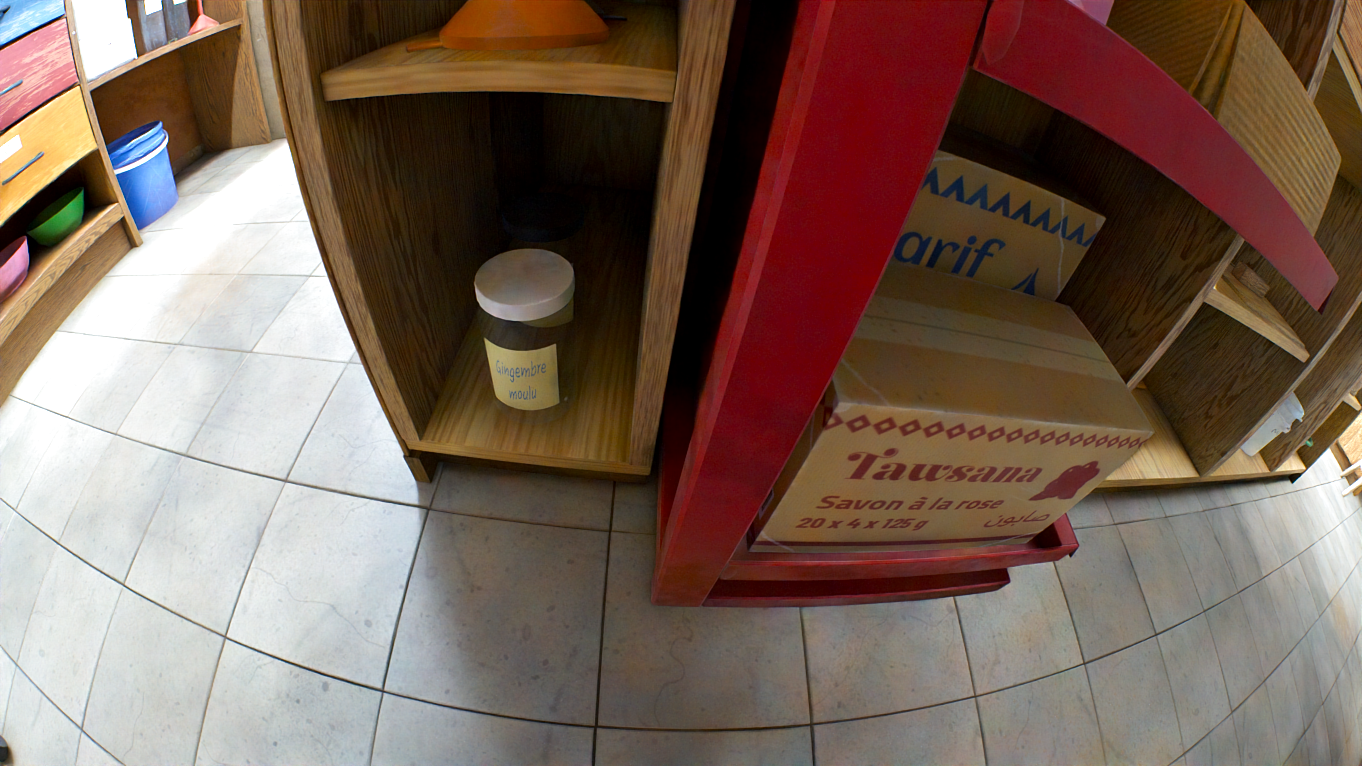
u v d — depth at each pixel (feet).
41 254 1.554
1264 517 1.944
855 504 1.111
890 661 1.371
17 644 0.546
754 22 1.143
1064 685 1.275
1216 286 0.941
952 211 1.177
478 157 1.610
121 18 1.435
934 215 1.192
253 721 0.907
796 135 0.423
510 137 1.948
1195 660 1.258
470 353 1.724
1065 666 1.332
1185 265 0.936
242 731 0.870
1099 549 1.722
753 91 1.119
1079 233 1.170
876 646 1.407
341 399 1.798
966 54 0.339
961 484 1.059
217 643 1.024
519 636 1.312
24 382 1.327
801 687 1.300
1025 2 0.287
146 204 2.505
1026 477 1.052
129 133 2.339
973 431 0.899
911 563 1.221
